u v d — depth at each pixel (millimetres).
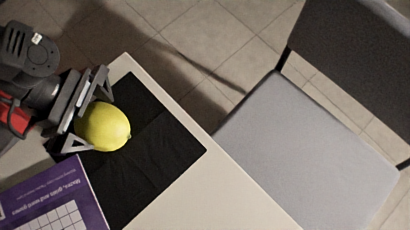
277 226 527
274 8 1546
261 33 1499
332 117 867
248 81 1421
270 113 865
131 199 534
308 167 822
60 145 472
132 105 586
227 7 1541
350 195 800
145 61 1442
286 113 866
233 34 1494
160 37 1482
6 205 519
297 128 854
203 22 1511
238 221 528
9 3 1541
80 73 473
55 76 453
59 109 443
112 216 525
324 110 874
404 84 649
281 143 840
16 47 353
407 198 1271
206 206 535
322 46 744
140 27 1497
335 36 698
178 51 1461
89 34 1483
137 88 597
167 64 1439
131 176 546
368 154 835
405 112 694
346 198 798
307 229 773
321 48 750
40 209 519
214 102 1388
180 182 546
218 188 545
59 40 1471
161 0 1548
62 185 533
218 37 1487
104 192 537
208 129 1350
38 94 431
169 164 555
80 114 461
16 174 542
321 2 663
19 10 1526
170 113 583
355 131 1360
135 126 574
